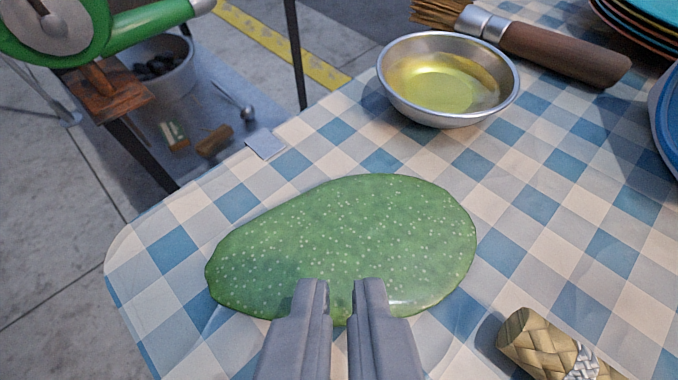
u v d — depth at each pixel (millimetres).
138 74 1114
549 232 170
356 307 84
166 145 958
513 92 191
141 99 415
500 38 259
